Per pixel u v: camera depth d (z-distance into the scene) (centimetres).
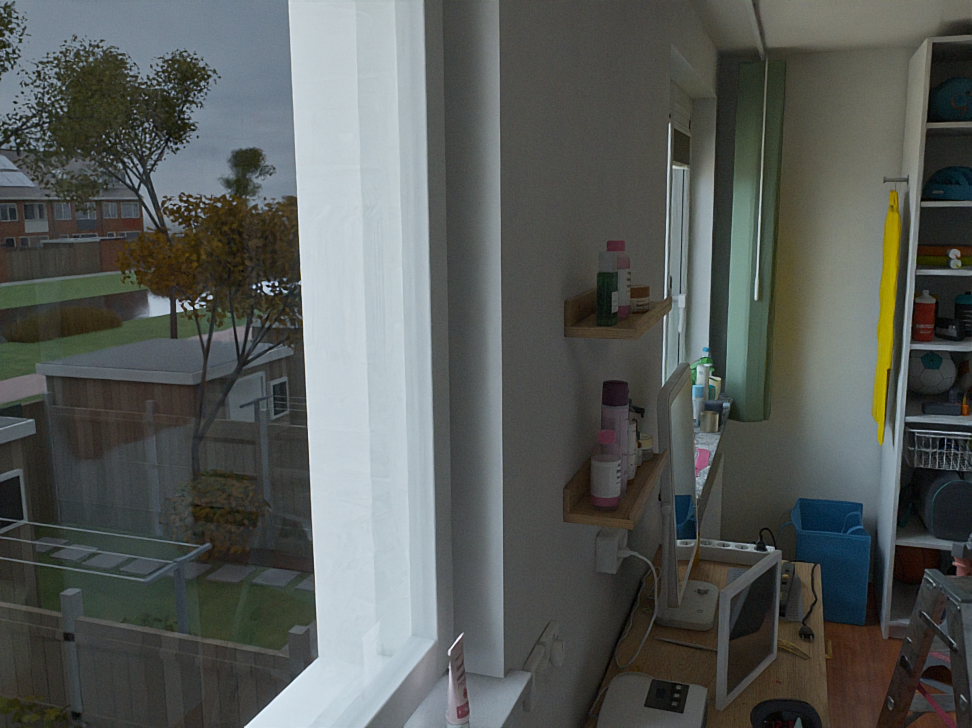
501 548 124.9
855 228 400.7
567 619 165.2
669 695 171.9
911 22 328.6
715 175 406.6
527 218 128.5
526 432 133.4
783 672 197.8
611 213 185.8
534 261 133.0
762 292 395.3
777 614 201.6
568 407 157.9
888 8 303.8
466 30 114.2
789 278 413.5
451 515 126.6
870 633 373.9
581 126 157.0
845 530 419.4
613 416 161.9
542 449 142.5
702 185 402.0
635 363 223.4
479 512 125.1
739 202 393.7
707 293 409.3
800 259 410.5
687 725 164.1
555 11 137.3
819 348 414.3
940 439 390.4
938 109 339.2
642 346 232.5
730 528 442.3
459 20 114.2
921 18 321.4
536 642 144.8
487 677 128.5
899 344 365.4
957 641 231.6
